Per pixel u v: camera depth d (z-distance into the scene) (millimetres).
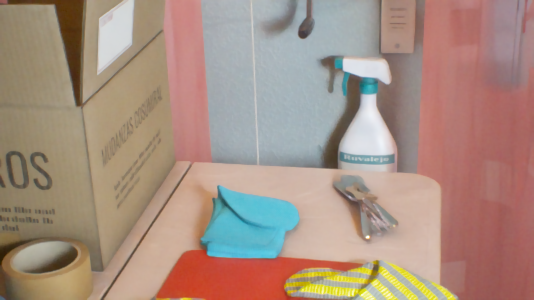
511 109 1366
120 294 1028
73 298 1000
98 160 1045
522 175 1371
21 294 985
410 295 976
